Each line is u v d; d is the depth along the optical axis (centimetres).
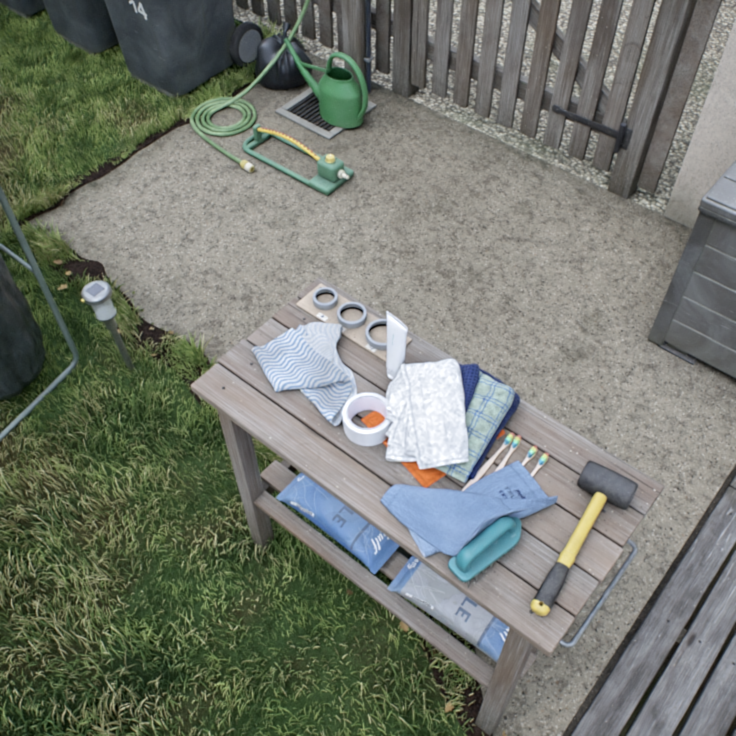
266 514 213.3
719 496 238.5
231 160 332.7
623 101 289.7
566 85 301.1
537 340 271.5
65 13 372.6
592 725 195.2
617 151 302.3
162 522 231.3
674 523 229.1
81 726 197.3
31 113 355.3
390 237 303.3
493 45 311.3
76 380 263.3
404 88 356.4
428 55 338.4
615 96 290.6
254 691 199.9
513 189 319.9
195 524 230.8
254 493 201.1
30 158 332.0
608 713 196.9
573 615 138.9
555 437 160.7
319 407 163.8
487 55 316.1
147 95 363.1
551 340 271.4
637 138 295.3
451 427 152.1
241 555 224.8
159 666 206.1
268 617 213.8
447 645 180.3
